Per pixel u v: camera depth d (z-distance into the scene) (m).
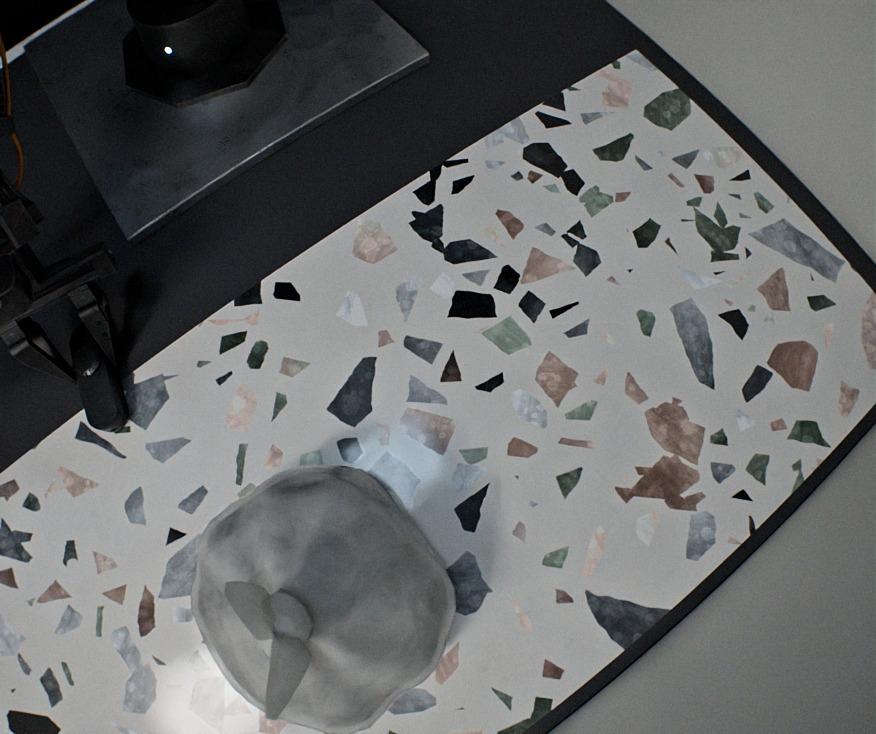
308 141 0.575
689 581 0.462
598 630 0.452
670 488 0.483
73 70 0.589
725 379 0.509
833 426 0.498
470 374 0.509
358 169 0.566
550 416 0.500
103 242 0.456
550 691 0.439
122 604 0.453
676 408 0.502
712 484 0.484
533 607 0.458
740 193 0.562
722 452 0.492
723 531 0.473
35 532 0.468
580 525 0.475
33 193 0.562
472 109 0.586
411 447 0.492
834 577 0.343
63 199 0.559
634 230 0.549
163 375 0.508
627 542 0.471
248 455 0.489
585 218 0.551
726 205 0.558
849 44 0.421
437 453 0.491
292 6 0.609
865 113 0.451
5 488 0.478
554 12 0.627
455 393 0.505
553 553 0.469
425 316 0.523
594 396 0.505
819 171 0.539
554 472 0.487
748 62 0.528
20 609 0.449
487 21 0.622
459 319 0.523
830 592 0.332
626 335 0.520
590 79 0.598
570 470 0.488
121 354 0.514
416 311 0.525
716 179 0.566
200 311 0.525
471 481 0.485
